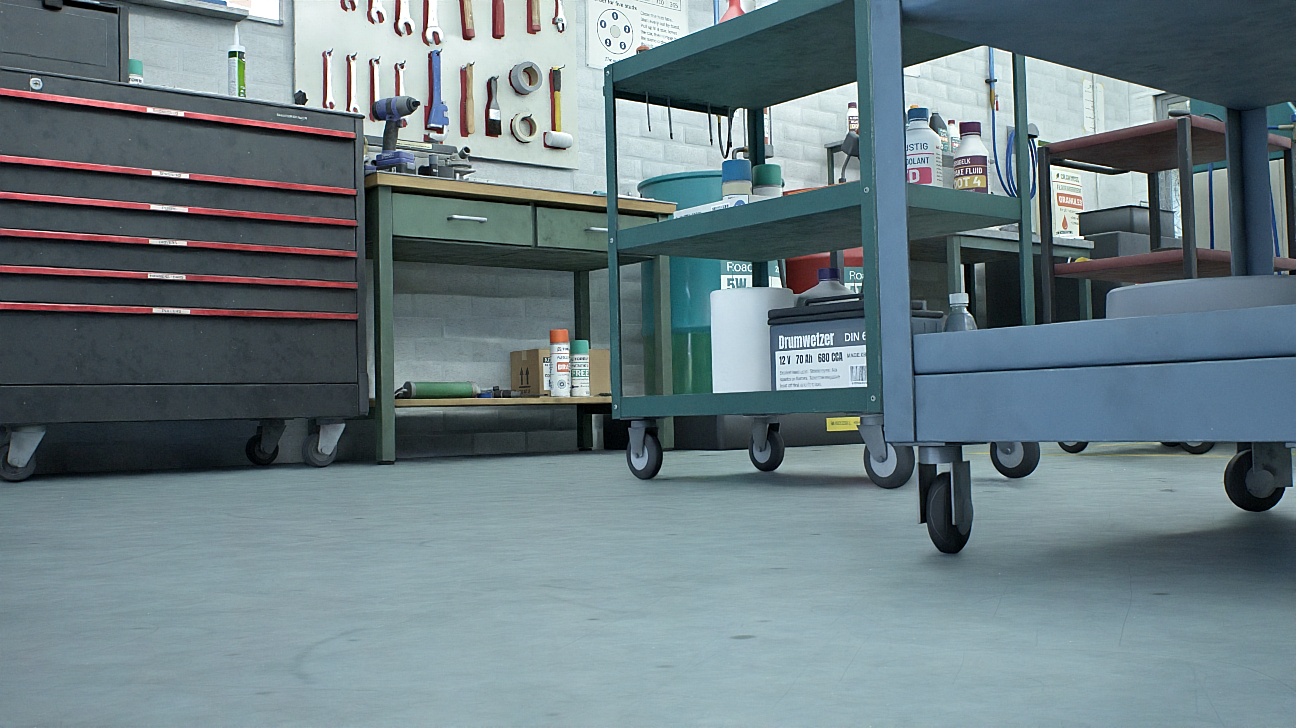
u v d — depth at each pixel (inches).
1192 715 21.89
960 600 35.54
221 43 170.99
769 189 113.56
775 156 233.80
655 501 78.99
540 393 183.10
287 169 148.78
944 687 24.54
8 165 130.37
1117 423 39.75
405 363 185.47
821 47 98.62
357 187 154.04
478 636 31.57
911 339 45.94
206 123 143.17
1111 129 302.68
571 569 44.93
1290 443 35.73
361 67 182.12
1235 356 36.97
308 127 149.34
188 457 165.56
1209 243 157.09
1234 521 56.79
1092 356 40.45
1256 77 57.25
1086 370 40.60
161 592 41.39
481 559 48.81
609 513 70.21
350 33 181.33
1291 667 25.60
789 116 236.45
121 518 75.46
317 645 30.84
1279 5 46.86
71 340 133.25
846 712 22.71
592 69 209.03
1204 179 157.66
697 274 192.15
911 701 23.44
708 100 114.47
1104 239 244.61
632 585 40.32
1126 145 139.26
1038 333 41.98
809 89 111.42
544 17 202.11
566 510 73.23
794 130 237.11
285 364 147.44
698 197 192.71
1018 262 259.50
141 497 97.41
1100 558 44.40
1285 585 36.90
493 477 116.33
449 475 122.70
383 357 157.20
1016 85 95.76
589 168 207.59
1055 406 41.46
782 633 30.95
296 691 25.61
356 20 182.01
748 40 96.29
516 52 198.52
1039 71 285.86
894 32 46.60
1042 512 64.01
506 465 145.02
